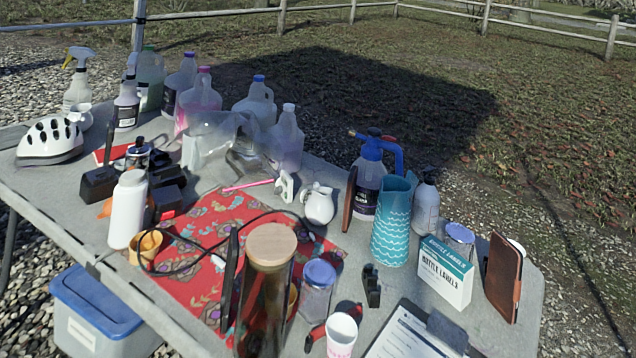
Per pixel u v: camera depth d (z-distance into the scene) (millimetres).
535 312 1054
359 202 1268
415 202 1260
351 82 5208
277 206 1286
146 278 996
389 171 3076
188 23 7665
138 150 1298
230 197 1304
